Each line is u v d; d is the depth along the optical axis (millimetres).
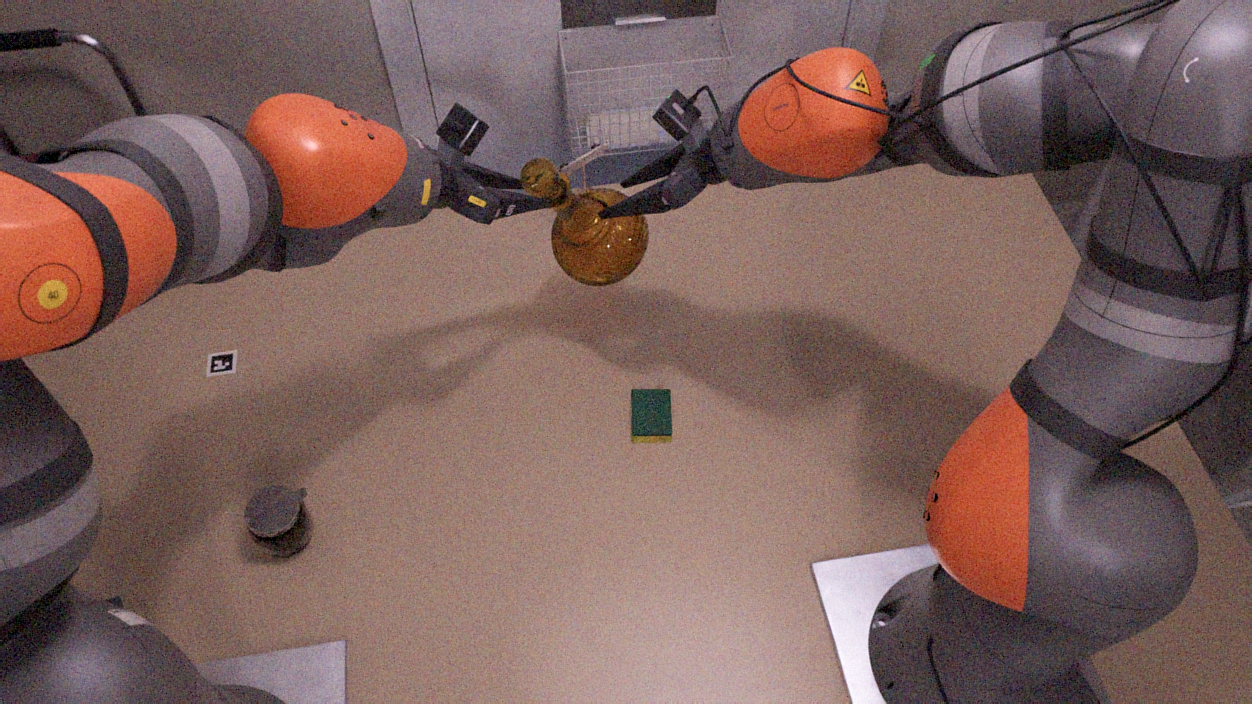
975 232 1647
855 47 2033
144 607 1253
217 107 1926
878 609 1224
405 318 1536
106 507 1338
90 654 767
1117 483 843
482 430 1413
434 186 1017
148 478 1365
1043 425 826
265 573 1281
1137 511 831
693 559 1294
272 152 870
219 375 1470
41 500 663
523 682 1197
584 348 1501
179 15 1756
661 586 1272
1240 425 2275
